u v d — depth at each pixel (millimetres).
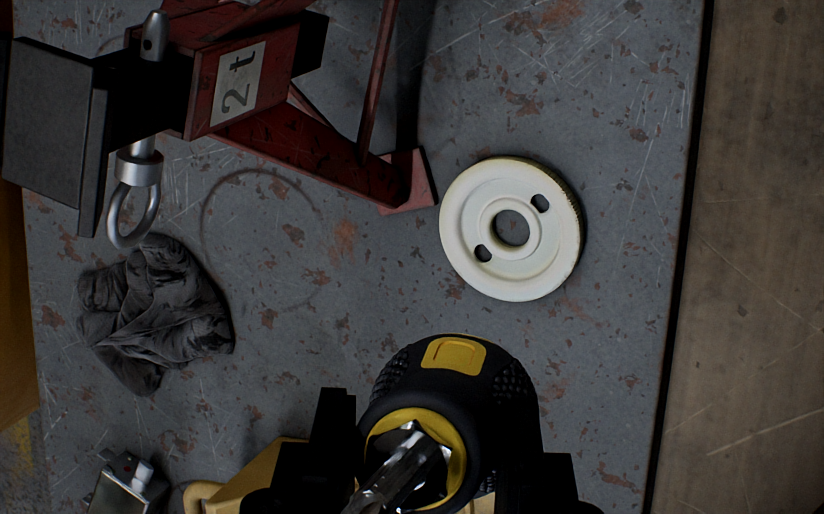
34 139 468
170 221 803
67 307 863
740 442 390
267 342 802
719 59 355
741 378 383
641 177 670
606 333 706
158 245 798
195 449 856
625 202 678
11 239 926
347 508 197
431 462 229
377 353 771
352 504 198
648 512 768
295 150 622
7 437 1692
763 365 379
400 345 763
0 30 870
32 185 475
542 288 702
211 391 834
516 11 668
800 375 375
